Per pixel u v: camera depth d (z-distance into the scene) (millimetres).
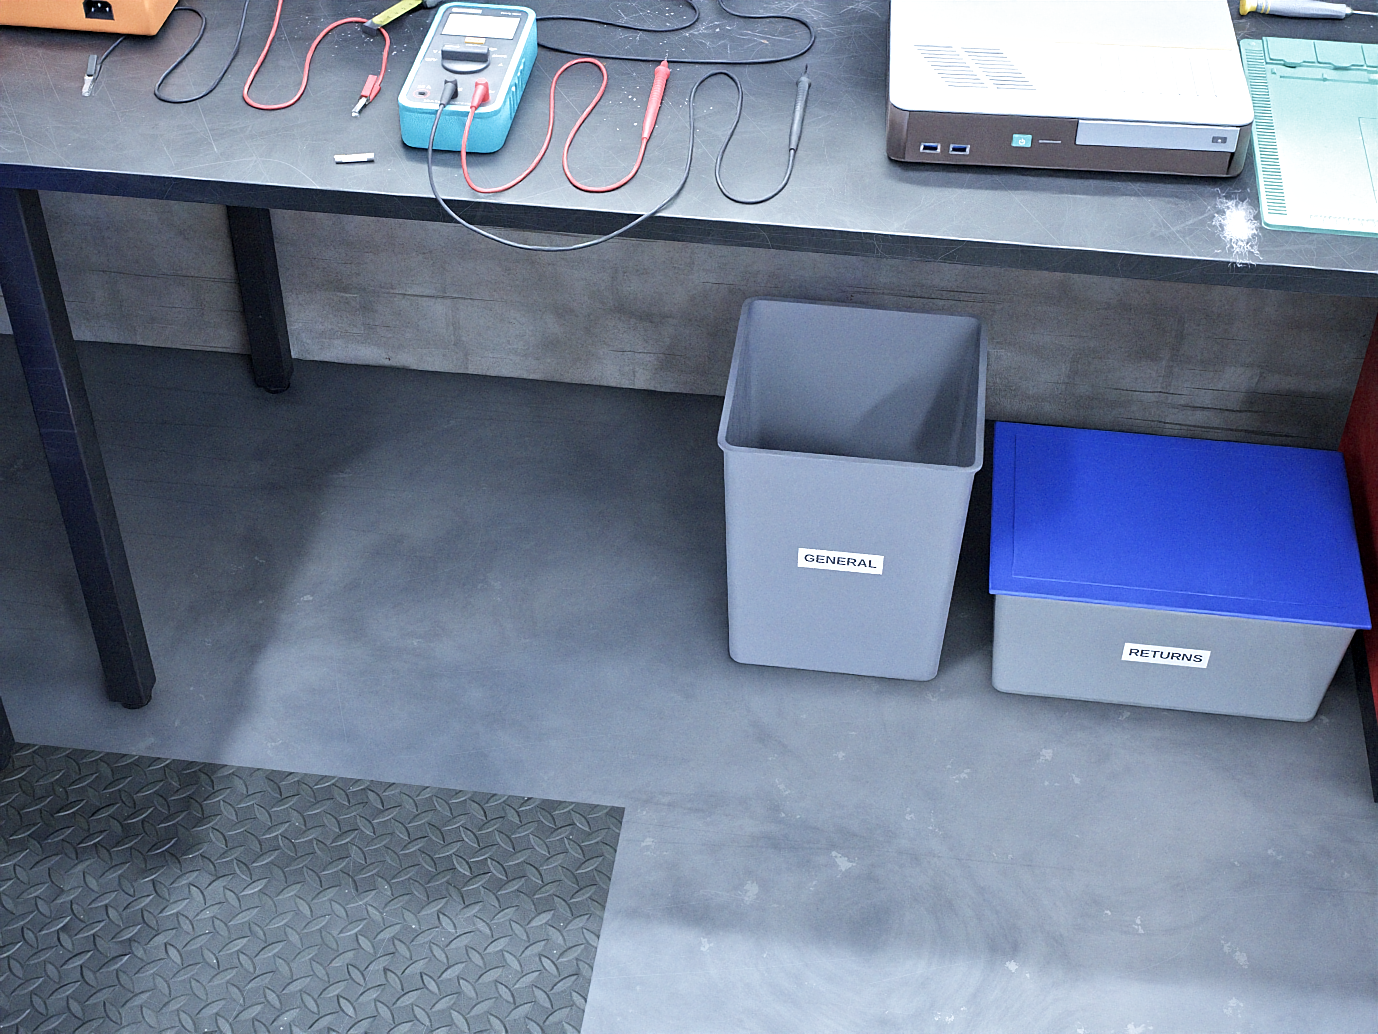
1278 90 1790
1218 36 1758
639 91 1792
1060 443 2322
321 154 1713
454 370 2695
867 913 2053
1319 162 1708
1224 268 1612
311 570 2417
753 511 2137
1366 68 1812
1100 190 1680
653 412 2640
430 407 2644
